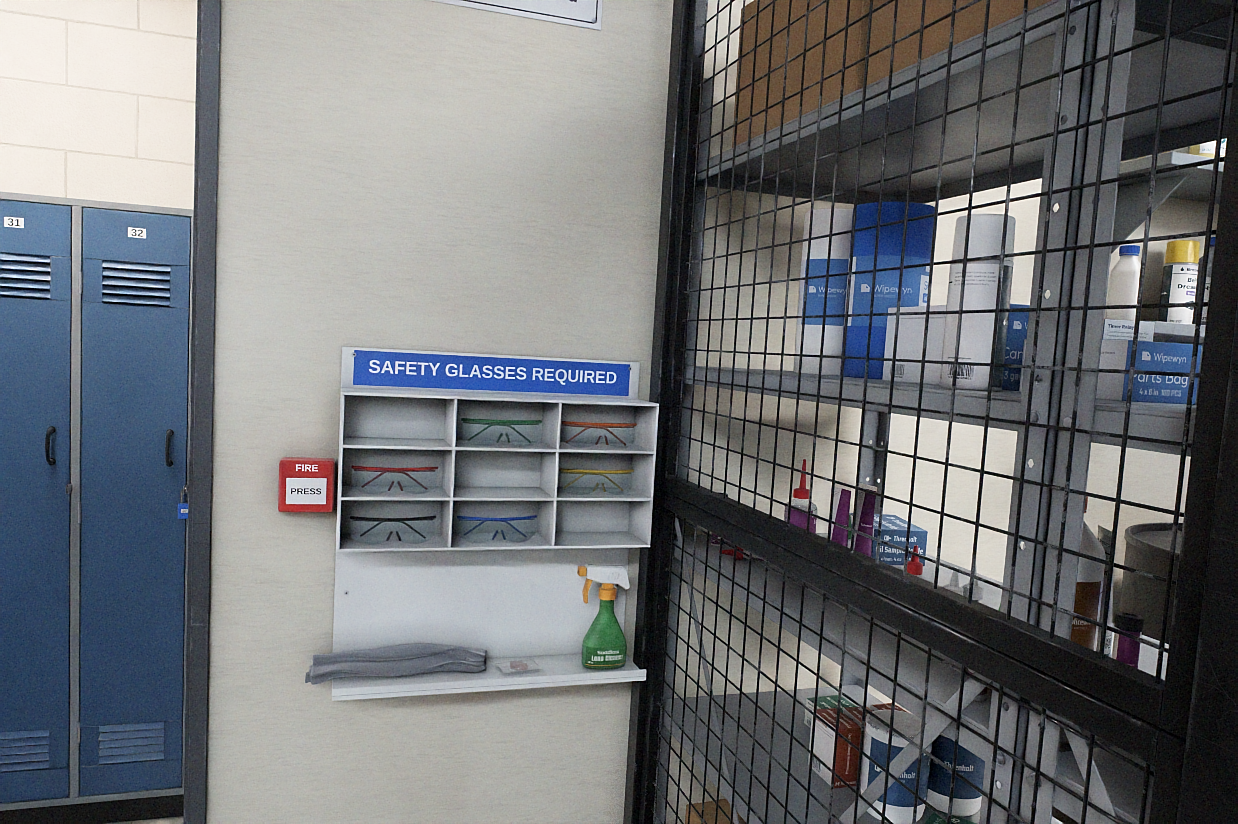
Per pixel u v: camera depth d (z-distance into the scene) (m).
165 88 2.872
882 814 0.961
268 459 1.484
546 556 1.645
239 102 1.417
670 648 1.681
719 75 1.662
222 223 1.427
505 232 1.568
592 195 1.610
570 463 1.642
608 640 1.601
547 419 1.582
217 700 1.497
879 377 1.328
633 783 1.663
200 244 1.411
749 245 1.716
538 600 1.649
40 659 2.510
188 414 2.565
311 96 1.449
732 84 1.672
